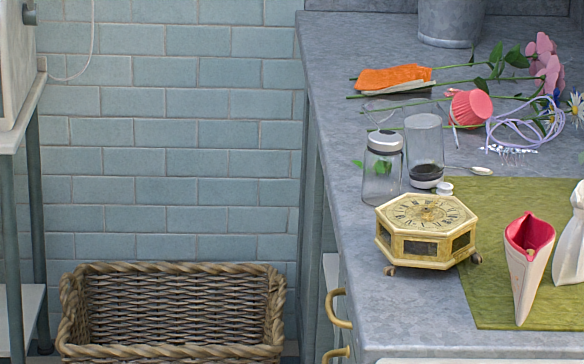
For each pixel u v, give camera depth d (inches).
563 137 77.79
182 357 98.20
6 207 92.80
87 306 111.74
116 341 117.62
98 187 110.69
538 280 55.15
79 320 107.43
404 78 86.12
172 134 108.85
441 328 54.54
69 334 99.61
